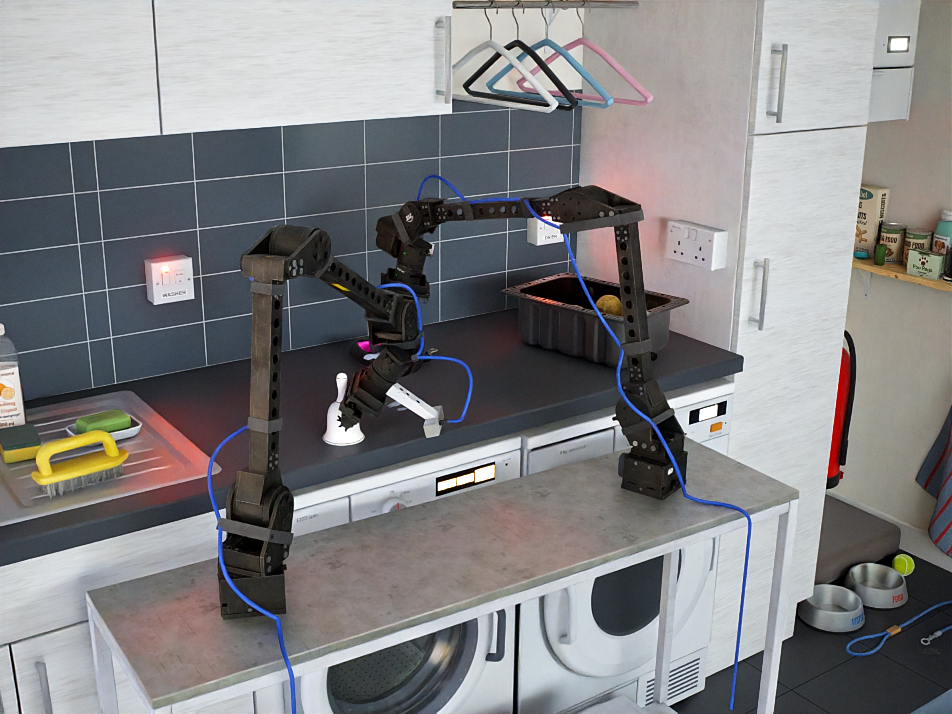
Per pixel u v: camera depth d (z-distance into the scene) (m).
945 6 3.302
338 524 2.149
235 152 2.457
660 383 2.522
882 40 3.154
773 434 2.857
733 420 2.749
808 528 3.061
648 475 2.104
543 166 2.960
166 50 1.982
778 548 2.186
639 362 2.100
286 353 2.648
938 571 3.620
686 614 2.768
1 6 1.805
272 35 2.088
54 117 1.901
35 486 1.952
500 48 2.443
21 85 1.856
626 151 2.876
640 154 2.836
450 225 2.838
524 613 2.495
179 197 2.410
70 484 1.949
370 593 1.773
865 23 2.650
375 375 2.093
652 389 2.107
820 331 2.859
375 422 2.246
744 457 2.813
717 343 2.732
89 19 1.891
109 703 1.813
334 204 2.633
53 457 2.071
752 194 2.575
